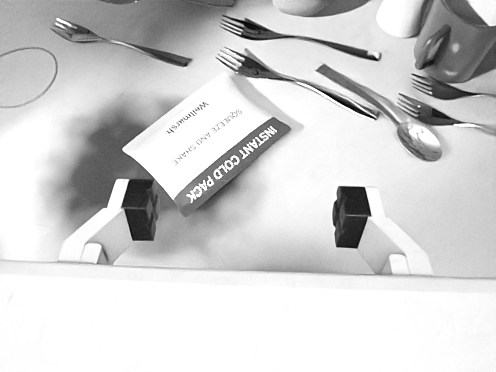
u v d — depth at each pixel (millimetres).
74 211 461
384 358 103
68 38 528
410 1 440
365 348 105
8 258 452
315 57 495
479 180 434
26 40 545
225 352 106
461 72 447
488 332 106
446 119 454
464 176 436
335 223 164
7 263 126
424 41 448
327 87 481
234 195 451
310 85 473
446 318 109
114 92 503
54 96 511
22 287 120
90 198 464
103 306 115
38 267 125
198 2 531
